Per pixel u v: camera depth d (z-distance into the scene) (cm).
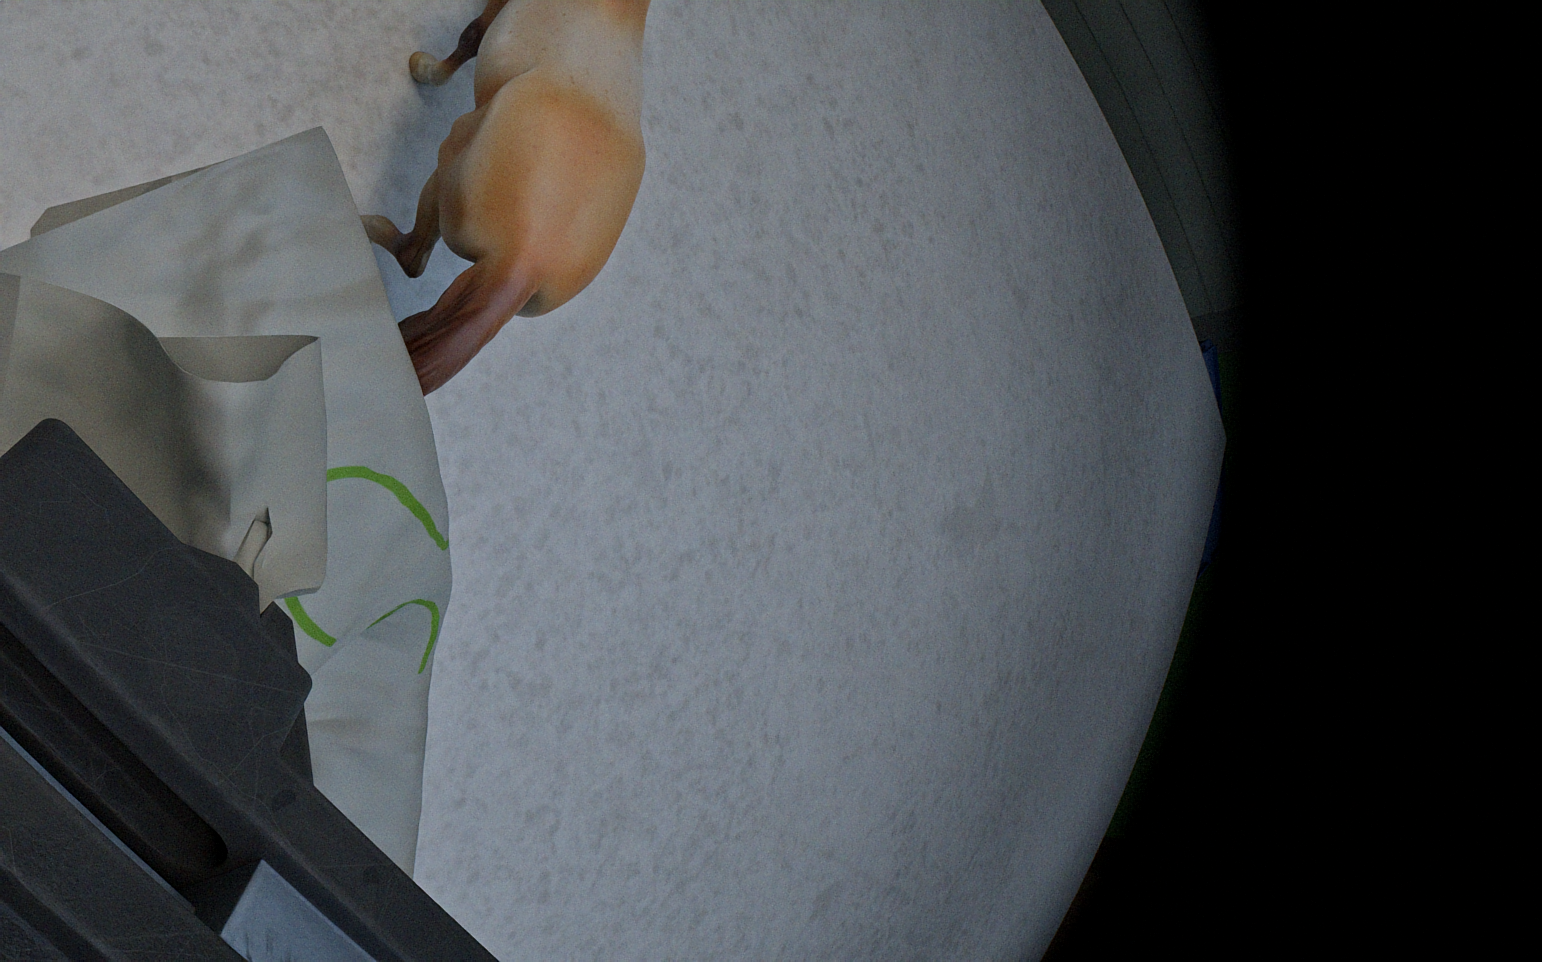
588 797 34.8
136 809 8.1
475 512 36.0
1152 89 120.6
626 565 36.3
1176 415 43.6
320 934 7.2
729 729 35.9
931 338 40.0
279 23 37.9
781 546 37.3
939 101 42.5
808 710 36.4
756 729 36.0
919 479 38.8
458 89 38.3
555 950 33.8
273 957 6.9
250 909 7.1
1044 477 40.3
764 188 39.7
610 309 37.8
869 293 39.8
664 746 35.5
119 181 36.3
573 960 33.8
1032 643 38.7
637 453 37.0
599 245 25.2
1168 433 43.1
